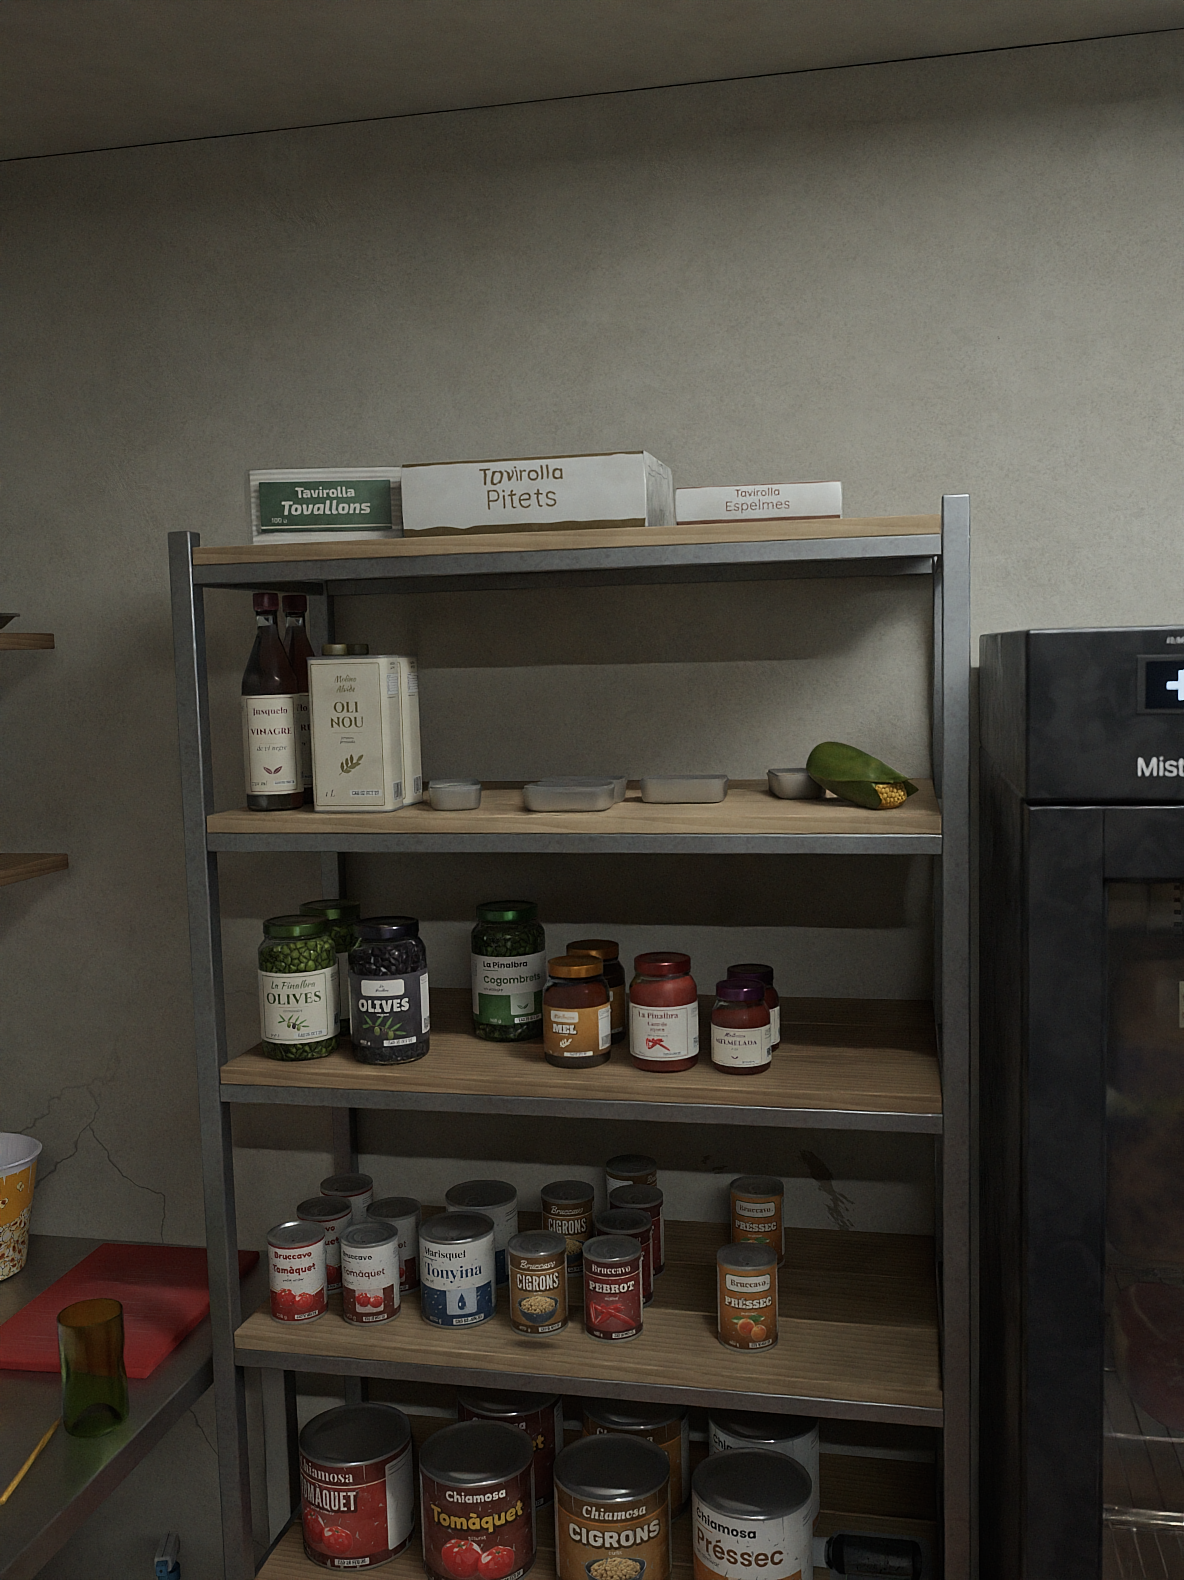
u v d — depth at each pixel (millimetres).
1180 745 1192
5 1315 1986
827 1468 2081
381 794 1728
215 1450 2357
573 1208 1939
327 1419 1975
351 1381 2247
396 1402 2279
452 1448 1894
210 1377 1853
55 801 2299
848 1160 2086
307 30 1777
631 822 1636
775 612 2024
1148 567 1914
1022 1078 1302
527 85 1967
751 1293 1716
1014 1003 1348
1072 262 1897
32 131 2088
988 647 1708
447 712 2142
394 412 2115
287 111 2038
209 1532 2375
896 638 1992
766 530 1570
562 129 2022
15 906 2334
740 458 2014
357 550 1673
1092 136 1876
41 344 2227
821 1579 1836
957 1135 1590
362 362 2117
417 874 2179
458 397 2092
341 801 1738
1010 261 1914
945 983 1576
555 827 1656
